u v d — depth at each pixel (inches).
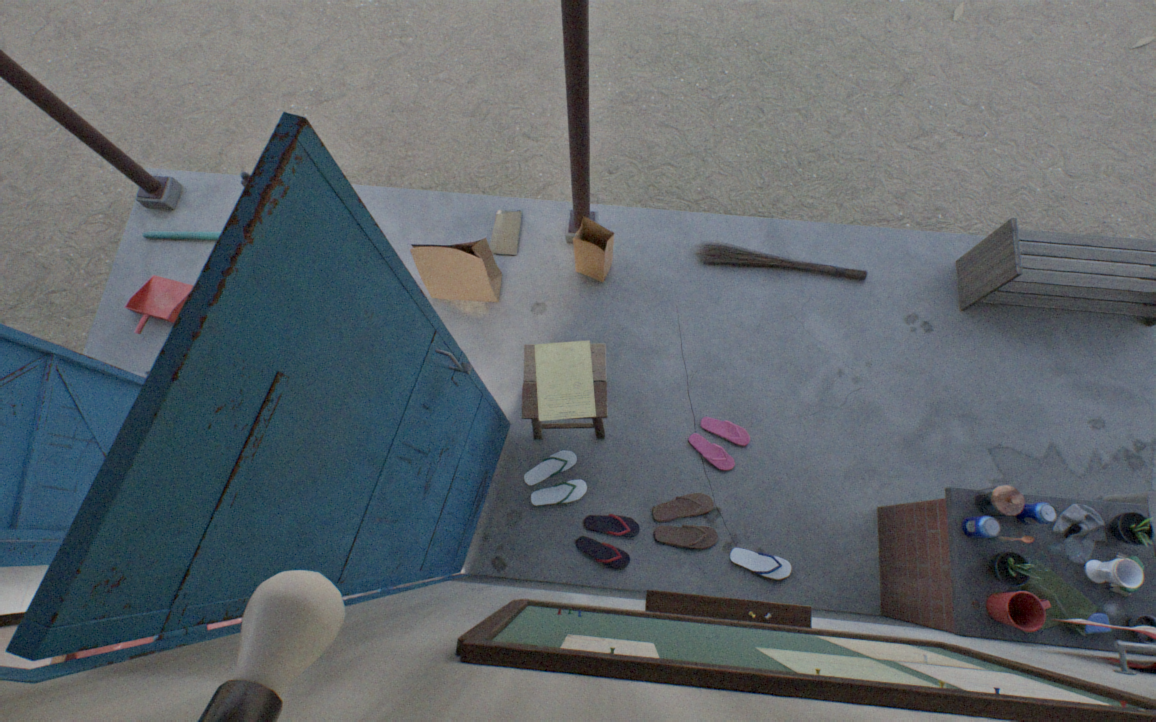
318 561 47.17
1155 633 59.30
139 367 113.90
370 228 40.57
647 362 113.65
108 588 26.93
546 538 104.96
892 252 119.66
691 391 112.06
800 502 106.43
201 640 31.84
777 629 57.94
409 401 56.43
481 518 105.95
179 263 119.80
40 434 82.72
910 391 111.85
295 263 33.70
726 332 115.22
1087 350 113.87
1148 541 77.55
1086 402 111.12
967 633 77.97
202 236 119.96
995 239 107.12
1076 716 31.98
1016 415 110.51
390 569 65.15
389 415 53.00
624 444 109.41
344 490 48.22
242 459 33.72
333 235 36.62
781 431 109.92
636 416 110.82
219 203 123.46
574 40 73.43
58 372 86.76
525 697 27.02
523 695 27.33
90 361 91.23
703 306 116.71
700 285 117.92
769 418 110.59
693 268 118.92
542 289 117.85
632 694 29.53
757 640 49.74
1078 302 112.35
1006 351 113.90
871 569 103.29
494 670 31.81
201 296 28.32
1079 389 111.80
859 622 84.22
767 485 107.27
